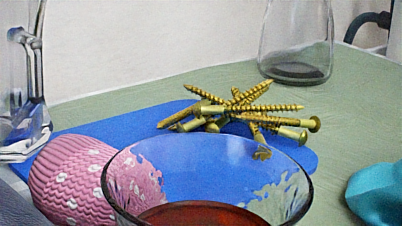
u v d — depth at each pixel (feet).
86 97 1.557
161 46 2.034
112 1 1.837
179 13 2.036
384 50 2.330
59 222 0.936
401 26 2.108
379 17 2.267
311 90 1.711
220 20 2.177
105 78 1.923
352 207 1.082
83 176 0.916
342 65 1.952
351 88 1.751
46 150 0.982
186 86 1.372
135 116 1.433
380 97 1.699
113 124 1.384
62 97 1.837
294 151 1.312
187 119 1.435
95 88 1.910
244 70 1.831
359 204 1.058
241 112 1.339
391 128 1.497
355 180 1.147
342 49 2.117
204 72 1.790
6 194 0.764
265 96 1.645
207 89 1.666
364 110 1.580
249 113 1.322
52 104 1.508
